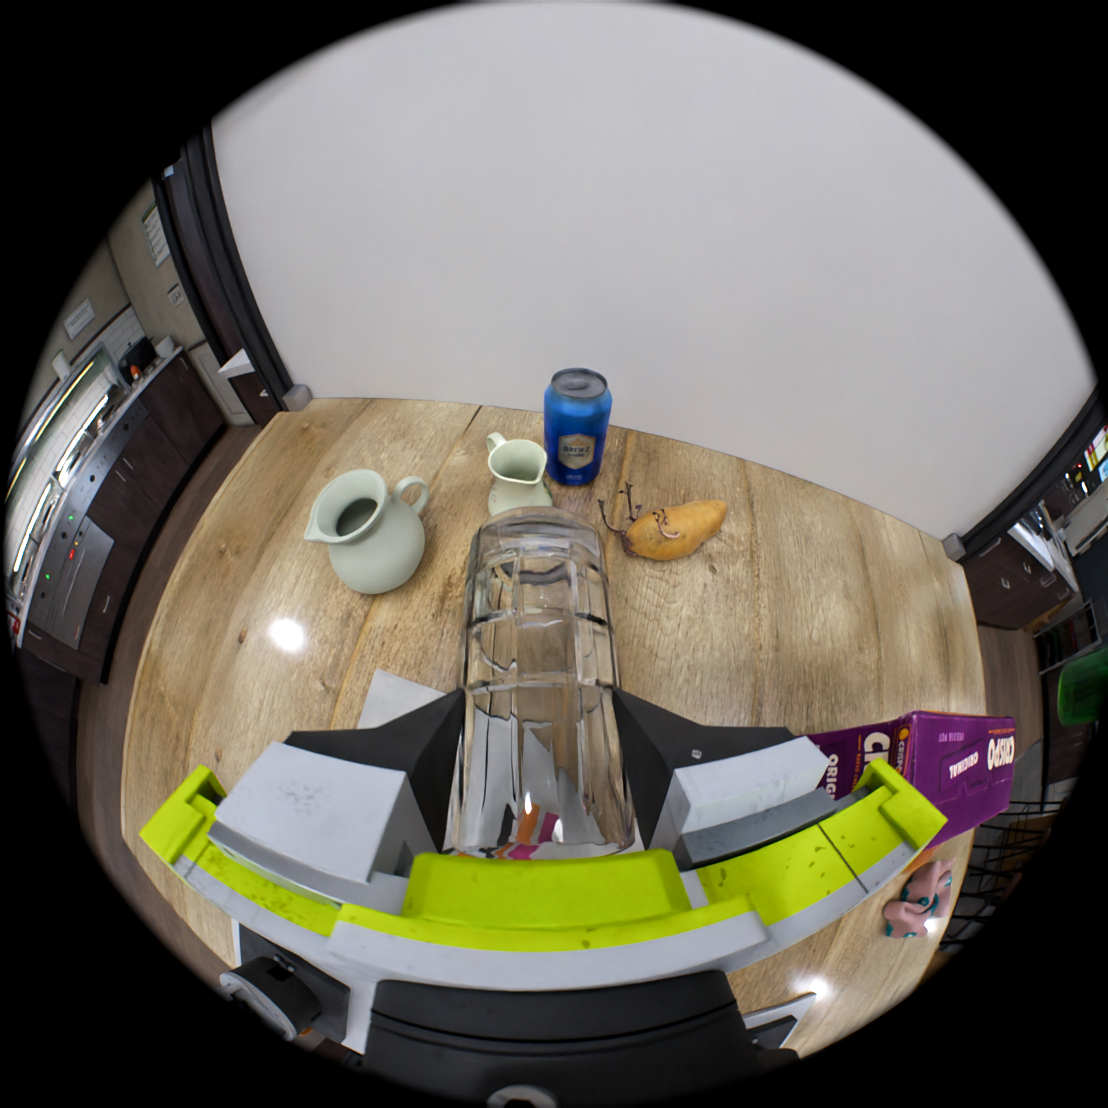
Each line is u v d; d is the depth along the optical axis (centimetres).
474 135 13.9
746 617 31.8
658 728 8.4
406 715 8.8
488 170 17.6
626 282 27.1
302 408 46.4
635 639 30.5
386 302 32.0
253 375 59.0
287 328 34.6
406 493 37.6
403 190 18.9
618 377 37.7
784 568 34.8
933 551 37.9
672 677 28.8
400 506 29.2
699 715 27.1
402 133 12.4
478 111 11.3
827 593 33.3
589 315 31.4
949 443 25.2
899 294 15.8
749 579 33.9
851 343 23.5
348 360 40.6
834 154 7.5
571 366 37.7
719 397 36.1
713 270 23.4
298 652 27.6
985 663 98.6
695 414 39.3
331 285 29.0
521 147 15.3
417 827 5.6
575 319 32.1
